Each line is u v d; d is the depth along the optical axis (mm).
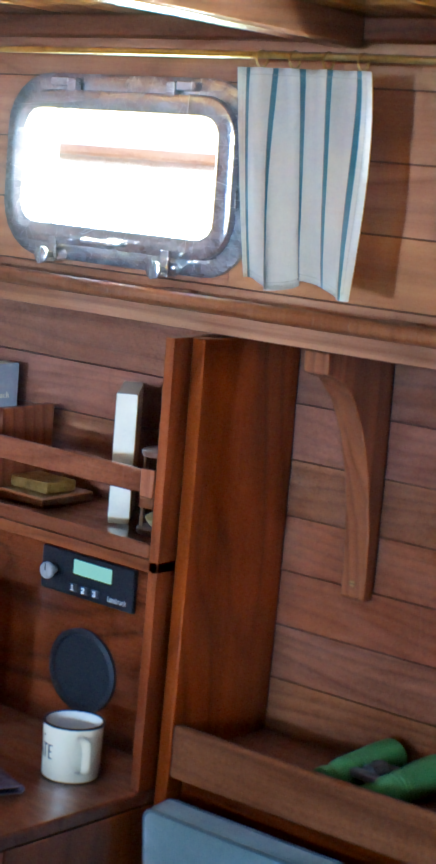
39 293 2642
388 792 2209
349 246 2098
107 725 2603
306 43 2271
